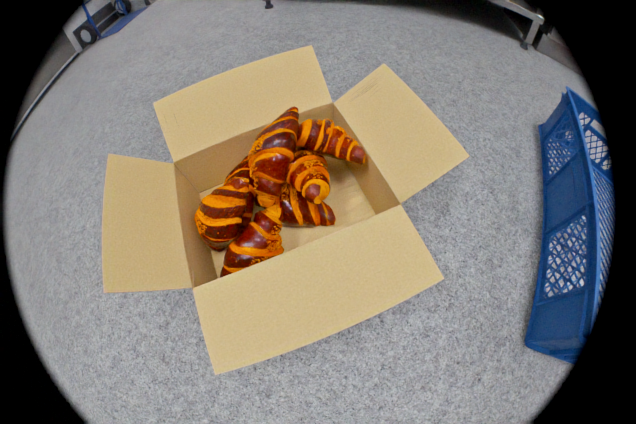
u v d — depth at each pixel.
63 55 1.021
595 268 0.211
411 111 0.349
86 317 0.395
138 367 0.353
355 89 0.413
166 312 0.399
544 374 0.280
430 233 0.428
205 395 0.334
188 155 0.407
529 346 0.303
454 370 0.322
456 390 0.306
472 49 0.702
